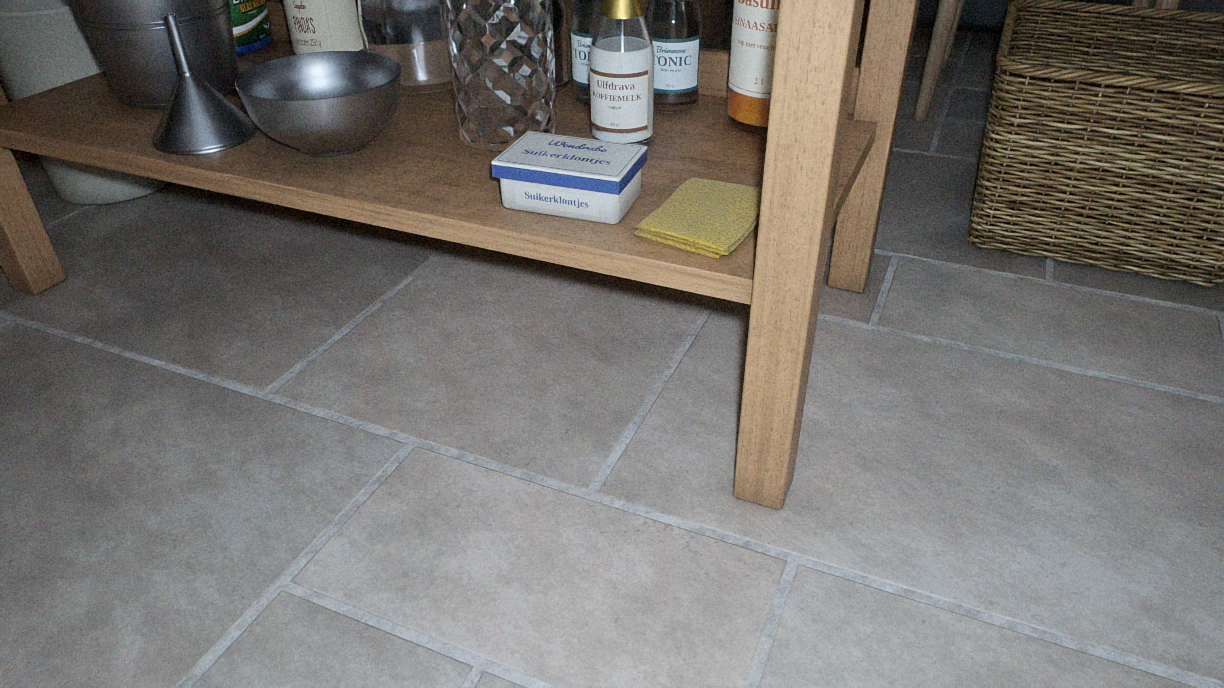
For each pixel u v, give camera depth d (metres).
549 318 0.888
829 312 0.894
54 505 0.671
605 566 0.617
